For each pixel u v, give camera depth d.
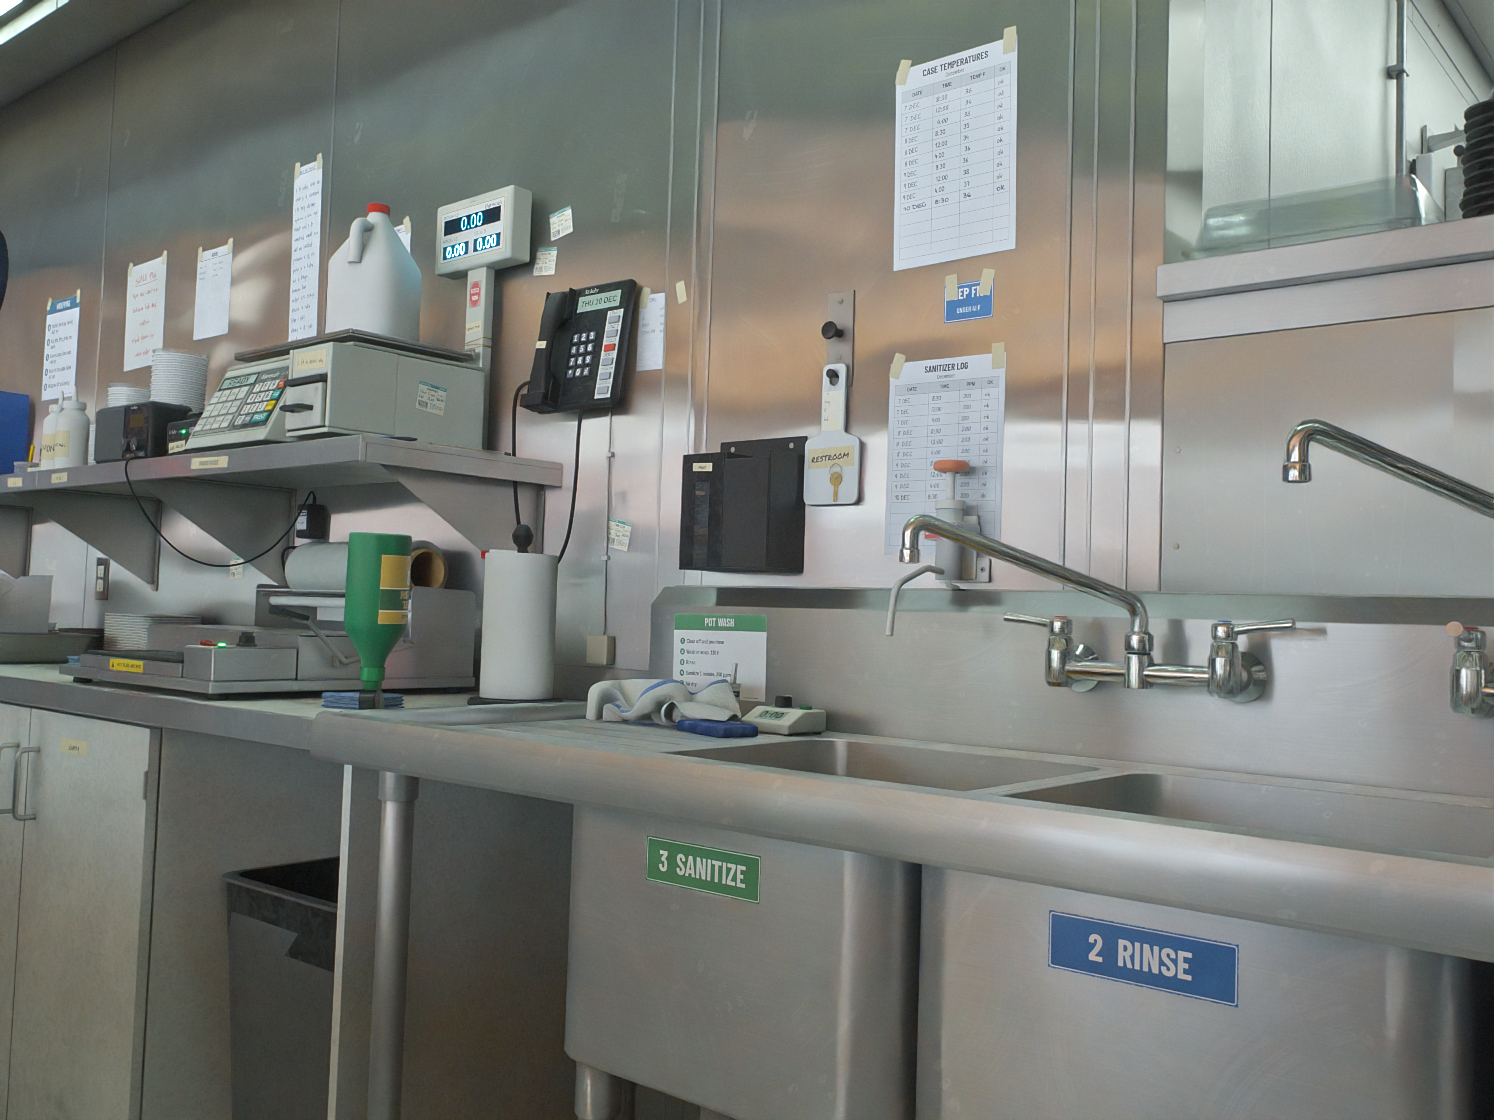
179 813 2.107
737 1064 1.228
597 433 2.307
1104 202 1.706
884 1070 1.147
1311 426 1.172
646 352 2.238
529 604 2.054
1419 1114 0.865
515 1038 1.959
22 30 3.293
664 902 1.300
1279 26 2.056
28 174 4.013
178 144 3.390
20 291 3.998
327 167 2.925
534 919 1.989
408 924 1.653
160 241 3.423
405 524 2.656
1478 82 3.160
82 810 2.208
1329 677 1.440
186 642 2.341
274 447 2.198
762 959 1.216
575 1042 1.370
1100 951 1.005
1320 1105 0.898
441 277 2.628
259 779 2.214
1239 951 0.939
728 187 2.141
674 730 1.790
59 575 3.698
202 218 3.283
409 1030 1.815
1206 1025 0.950
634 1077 1.312
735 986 1.235
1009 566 1.769
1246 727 1.494
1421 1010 0.868
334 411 2.182
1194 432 1.615
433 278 2.645
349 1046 1.742
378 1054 1.626
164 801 2.088
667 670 2.082
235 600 3.069
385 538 1.804
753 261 2.096
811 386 2.005
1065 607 1.658
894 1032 1.151
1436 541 1.434
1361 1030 0.884
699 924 1.269
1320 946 0.904
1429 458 1.443
